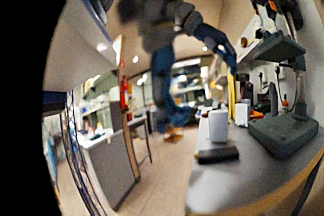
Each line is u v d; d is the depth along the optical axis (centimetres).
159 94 14.6
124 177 90.4
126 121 110.8
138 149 226.7
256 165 14.4
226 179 13.8
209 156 19.0
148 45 11.7
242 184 11.8
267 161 14.0
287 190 7.5
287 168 9.6
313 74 12.0
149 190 106.2
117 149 88.0
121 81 95.1
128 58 261.3
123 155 97.4
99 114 112.0
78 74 9.4
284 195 7.7
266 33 16.6
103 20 10.7
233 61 18.1
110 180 65.2
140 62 331.4
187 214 9.6
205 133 35.5
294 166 8.7
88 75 13.9
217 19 176.5
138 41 199.8
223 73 136.7
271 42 15.0
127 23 5.5
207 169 17.2
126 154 103.7
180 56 379.3
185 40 263.2
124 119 106.8
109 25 94.9
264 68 53.3
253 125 25.4
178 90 405.2
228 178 13.9
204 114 59.4
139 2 8.4
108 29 101.5
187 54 370.4
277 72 36.8
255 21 51.3
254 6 20.4
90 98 114.9
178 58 396.8
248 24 63.9
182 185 118.7
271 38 15.2
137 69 391.1
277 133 16.4
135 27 146.2
